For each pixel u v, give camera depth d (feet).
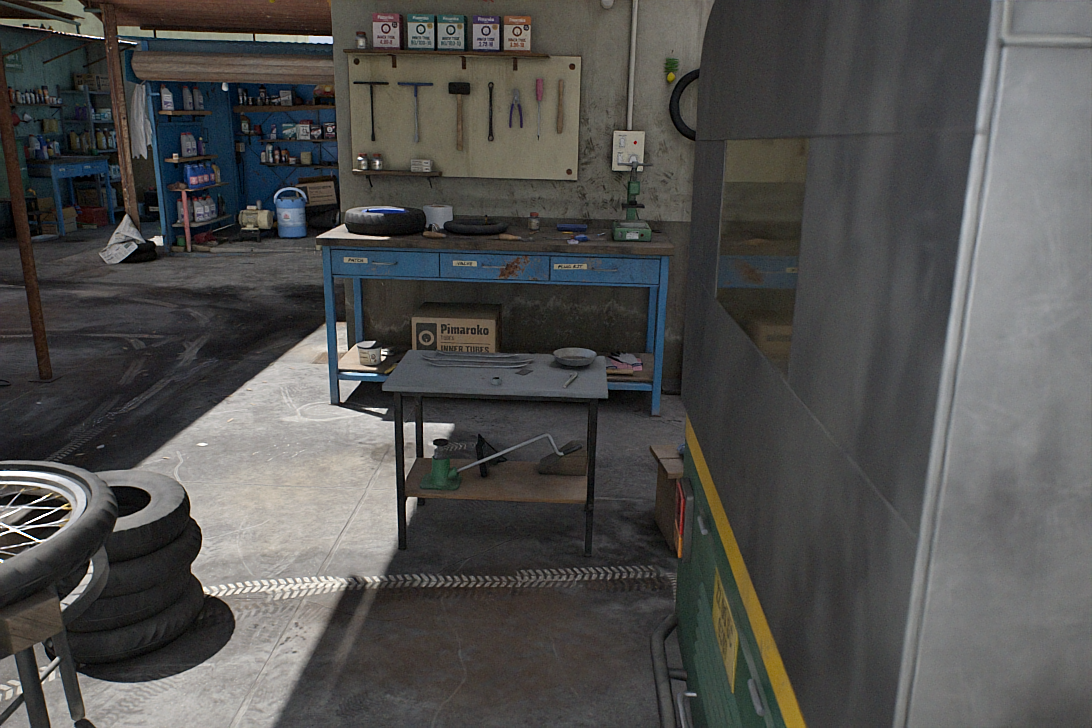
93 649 7.198
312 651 7.567
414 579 8.766
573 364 9.359
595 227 14.790
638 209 14.671
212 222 30.113
